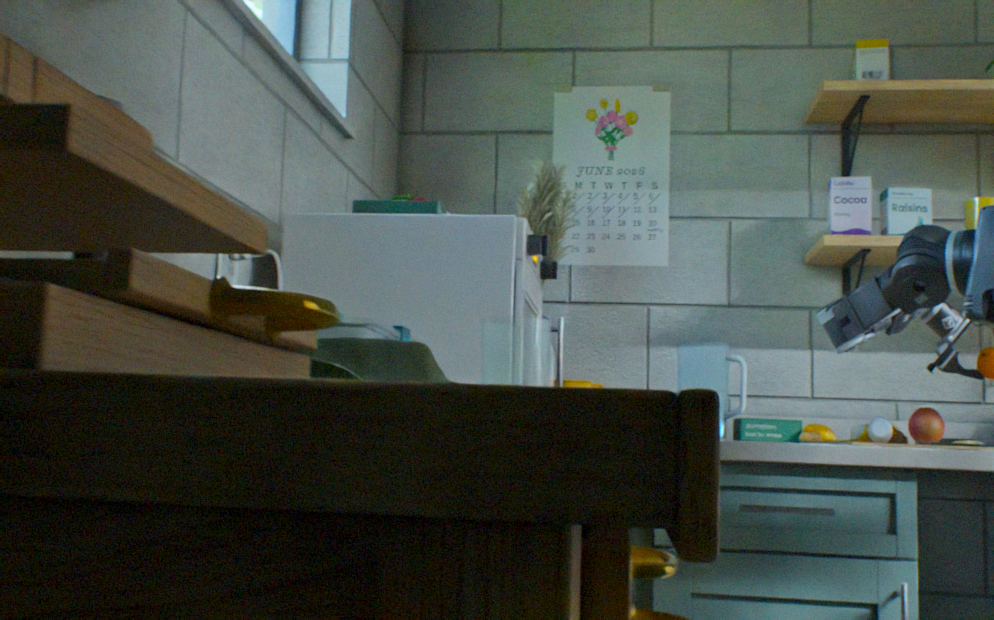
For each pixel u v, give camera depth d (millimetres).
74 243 601
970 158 2417
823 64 2487
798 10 2510
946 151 2426
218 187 1462
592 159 2534
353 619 309
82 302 372
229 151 1500
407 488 291
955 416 2358
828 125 2470
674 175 2506
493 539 296
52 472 306
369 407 295
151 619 317
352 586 310
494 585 294
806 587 1808
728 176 2488
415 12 2642
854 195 2291
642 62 2548
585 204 2524
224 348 504
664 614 567
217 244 586
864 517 1816
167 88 1295
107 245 603
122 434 304
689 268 2476
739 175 2485
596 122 2543
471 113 2592
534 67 2583
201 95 1398
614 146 2531
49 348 351
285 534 314
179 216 513
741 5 2530
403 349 735
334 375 694
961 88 2201
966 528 2328
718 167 2494
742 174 2484
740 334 2443
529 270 1643
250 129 1581
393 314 1547
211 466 299
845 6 2496
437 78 2614
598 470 284
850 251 2257
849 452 1804
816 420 2383
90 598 320
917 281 1661
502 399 290
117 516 322
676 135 2516
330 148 2007
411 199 1709
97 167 421
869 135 2454
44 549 324
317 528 313
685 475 280
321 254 1572
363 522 312
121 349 401
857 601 1795
